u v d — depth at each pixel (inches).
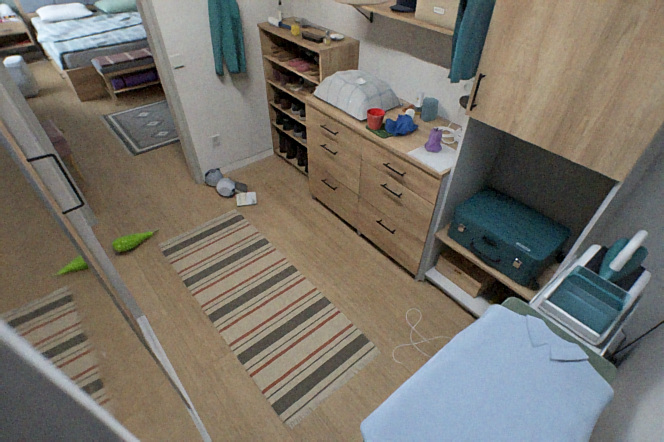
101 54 171.97
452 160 77.46
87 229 67.04
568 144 54.63
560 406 41.73
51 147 95.44
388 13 76.47
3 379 9.09
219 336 86.93
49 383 10.04
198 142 121.59
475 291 89.93
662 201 63.93
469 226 78.70
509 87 57.64
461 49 57.07
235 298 94.60
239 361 82.49
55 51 166.96
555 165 75.15
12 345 8.78
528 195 82.78
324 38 102.14
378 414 40.90
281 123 132.75
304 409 75.09
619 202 64.55
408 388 42.94
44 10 198.46
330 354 83.75
